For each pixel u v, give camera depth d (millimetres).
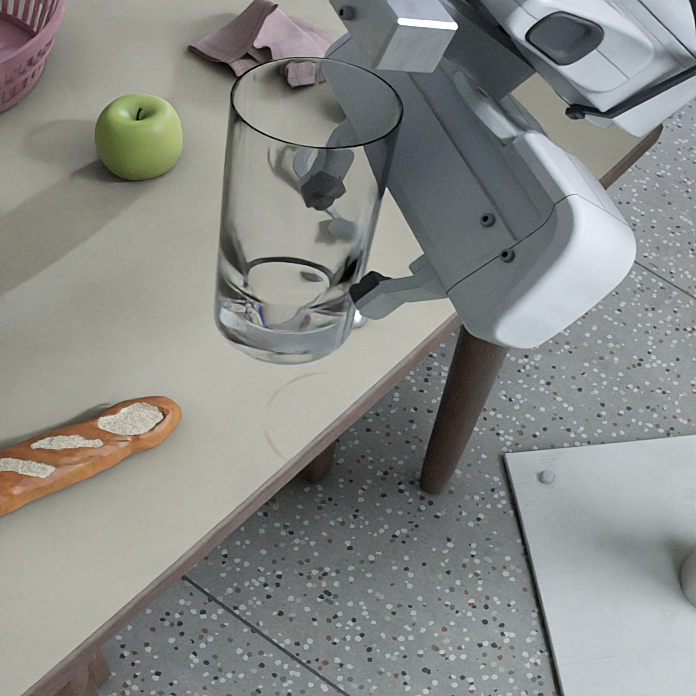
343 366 795
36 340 791
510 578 1504
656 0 426
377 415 1645
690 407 1688
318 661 1418
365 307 522
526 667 1427
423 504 1564
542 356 1726
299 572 1491
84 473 715
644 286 1824
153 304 816
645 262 1856
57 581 684
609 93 449
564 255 443
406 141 516
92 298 815
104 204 870
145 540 706
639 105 455
